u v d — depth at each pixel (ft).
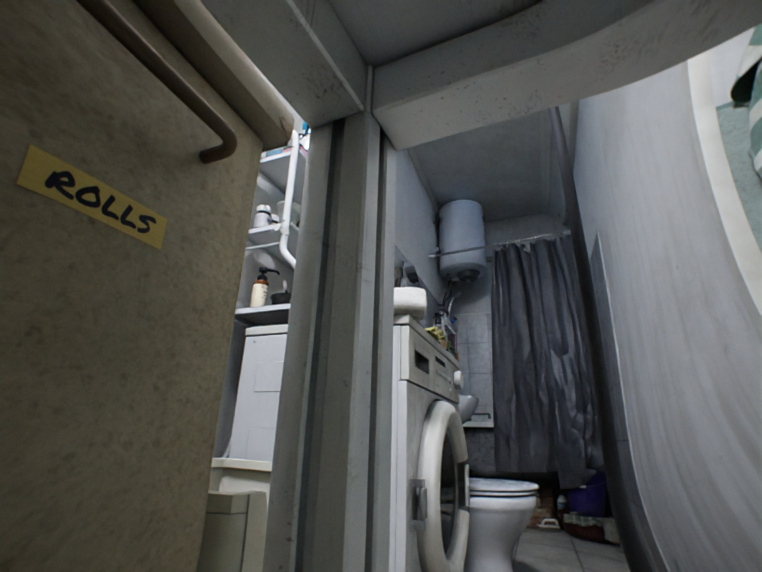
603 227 7.242
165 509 0.743
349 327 0.568
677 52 0.589
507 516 4.615
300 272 0.646
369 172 0.670
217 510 1.071
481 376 12.372
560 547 7.238
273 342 3.283
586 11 0.574
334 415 0.532
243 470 2.519
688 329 3.670
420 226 11.112
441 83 0.655
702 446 3.777
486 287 13.319
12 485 0.561
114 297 0.696
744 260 2.832
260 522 1.144
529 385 9.362
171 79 0.713
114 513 0.659
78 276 0.640
